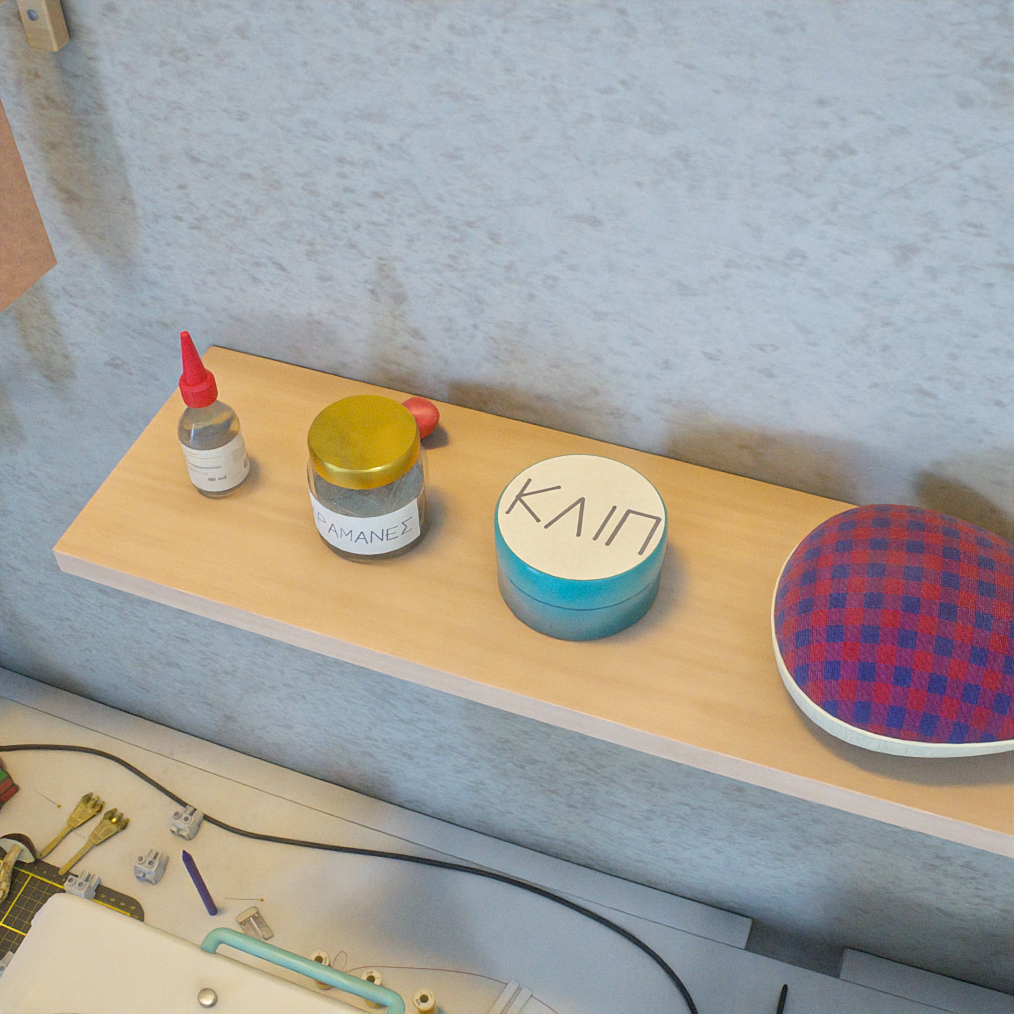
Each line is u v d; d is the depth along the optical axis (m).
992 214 0.508
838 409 0.613
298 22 0.559
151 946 0.731
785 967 1.004
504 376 0.678
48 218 0.713
